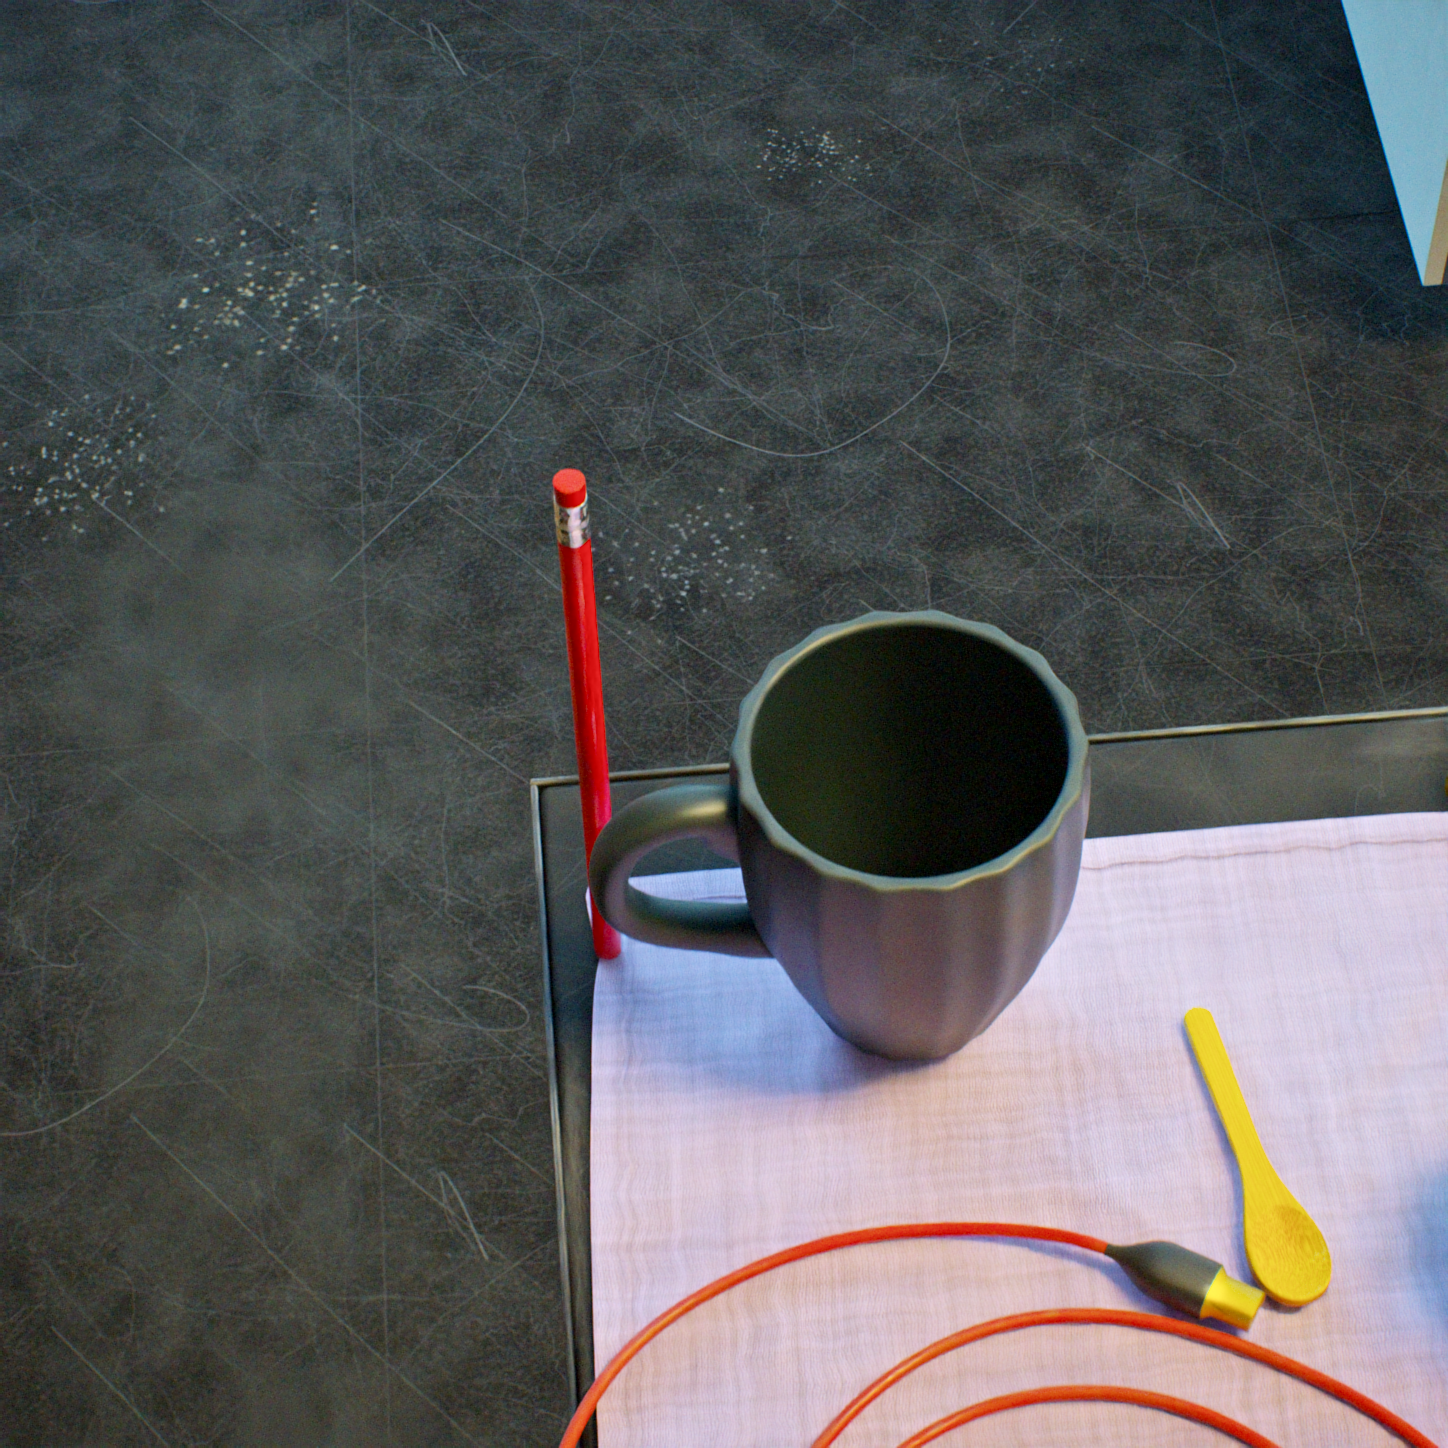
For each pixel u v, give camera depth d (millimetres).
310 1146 1962
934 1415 862
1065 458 2259
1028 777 899
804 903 845
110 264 2380
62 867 2079
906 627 877
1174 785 978
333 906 2059
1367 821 968
